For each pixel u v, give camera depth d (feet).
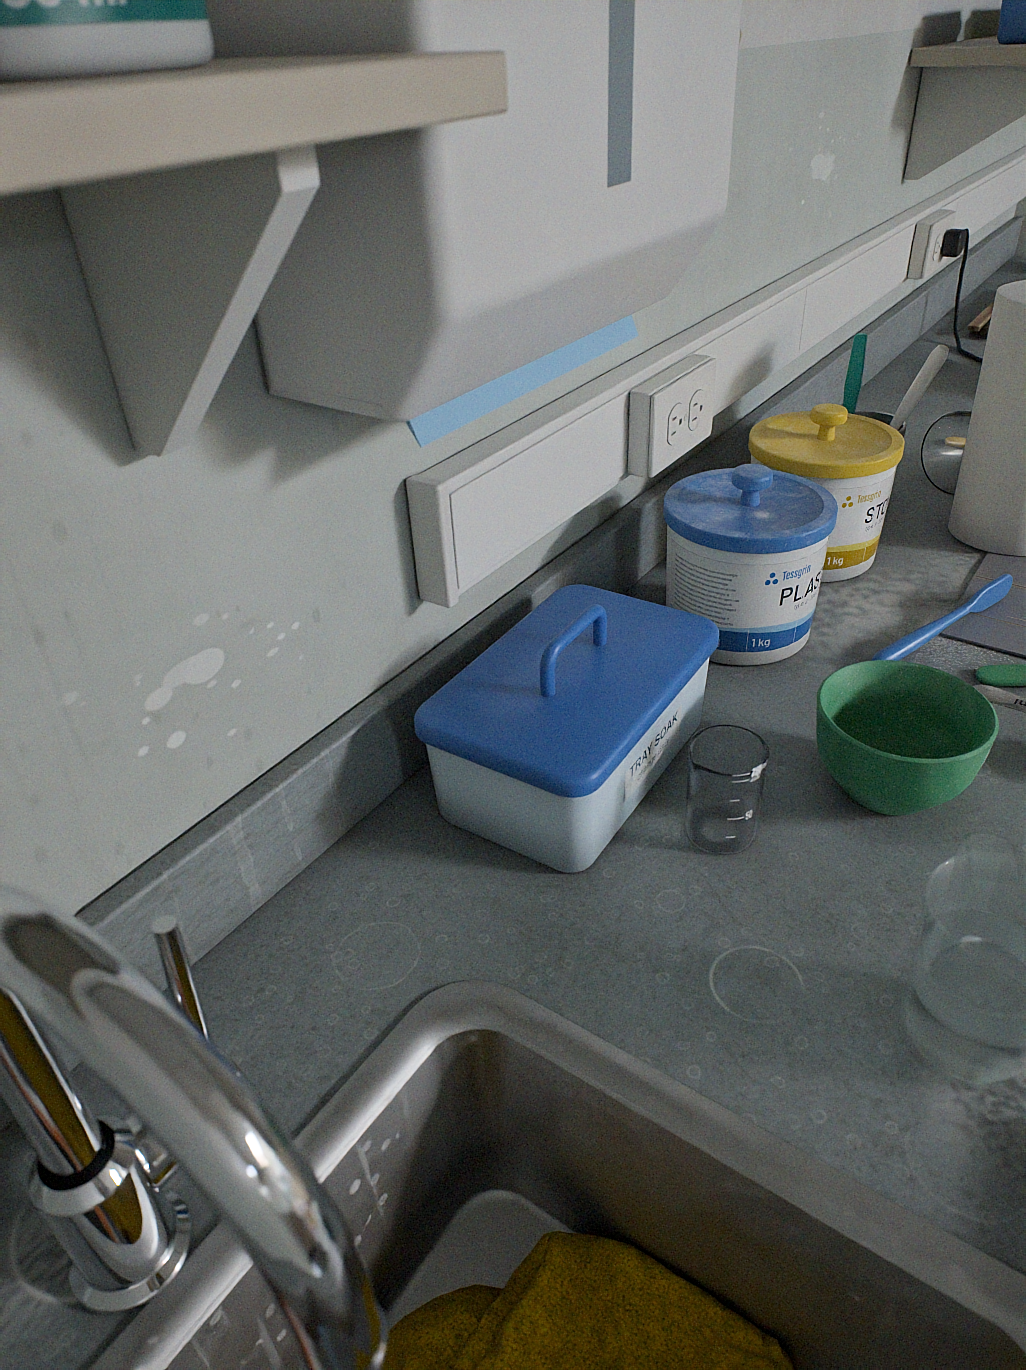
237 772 1.852
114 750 1.594
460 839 2.075
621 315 1.917
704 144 1.756
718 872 1.965
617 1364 1.626
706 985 1.739
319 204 1.335
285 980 1.786
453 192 1.246
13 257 1.227
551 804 1.860
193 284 1.182
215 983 1.787
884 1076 1.577
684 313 2.835
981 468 2.939
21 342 1.268
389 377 1.422
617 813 2.011
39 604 1.402
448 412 1.646
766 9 2.689
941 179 4.682
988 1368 1.315
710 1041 1.644
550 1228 1.877
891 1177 1.442
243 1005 1.744
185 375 1.283
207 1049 0.739
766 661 2.563
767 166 3.003
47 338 1.294
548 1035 1.657
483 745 1.876
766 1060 1.610
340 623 1.971
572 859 1.935
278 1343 1.488
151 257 1.203
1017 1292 1.300
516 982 1.761
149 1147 1.311
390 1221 1.688
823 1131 1.505
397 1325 1.676
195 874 1.748
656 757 2.114
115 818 1.638
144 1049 0.713
